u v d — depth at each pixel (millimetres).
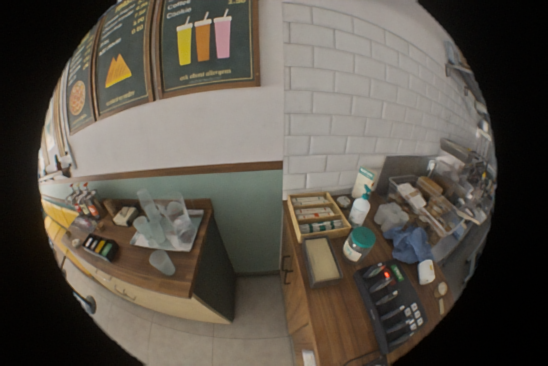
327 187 823
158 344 510
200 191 767
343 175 787
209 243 720
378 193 865
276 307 992
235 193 788
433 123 653
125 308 692
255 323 866
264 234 966
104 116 484
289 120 630
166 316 795
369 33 430
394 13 330
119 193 734
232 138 647
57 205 651
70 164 528
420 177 825
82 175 632
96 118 489
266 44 470
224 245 1003
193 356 519
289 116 622
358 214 569
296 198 778
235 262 1128
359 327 253
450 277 644
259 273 1243
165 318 774
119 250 487
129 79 443
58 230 678
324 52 491
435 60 433
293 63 514
